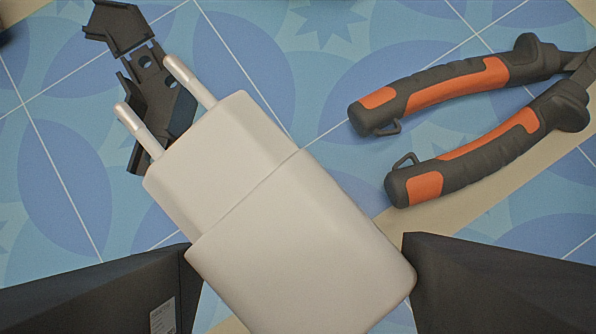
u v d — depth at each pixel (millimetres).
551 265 60
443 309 76
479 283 57
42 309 50
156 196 105
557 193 232
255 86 263
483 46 257
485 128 245
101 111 268
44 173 261
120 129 264
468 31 261
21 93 276
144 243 245
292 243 92
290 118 256
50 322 50
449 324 73
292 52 267
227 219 93
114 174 257
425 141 246
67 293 59
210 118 99
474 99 250
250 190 99
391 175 213
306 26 271
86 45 281
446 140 245
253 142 99
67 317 54
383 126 230
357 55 263
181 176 100
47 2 292
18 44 286
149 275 80
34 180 260
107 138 263
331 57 264
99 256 245
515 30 258
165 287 88
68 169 260
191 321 104
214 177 99
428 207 236
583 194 231
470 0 266
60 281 67
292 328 92
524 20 259
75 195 255
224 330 229
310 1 275
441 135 246
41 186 259
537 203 232
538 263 62
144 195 252
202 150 100
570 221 228
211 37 274
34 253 249
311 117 255
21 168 263
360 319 91
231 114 99
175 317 93
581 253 224
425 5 267
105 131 264
